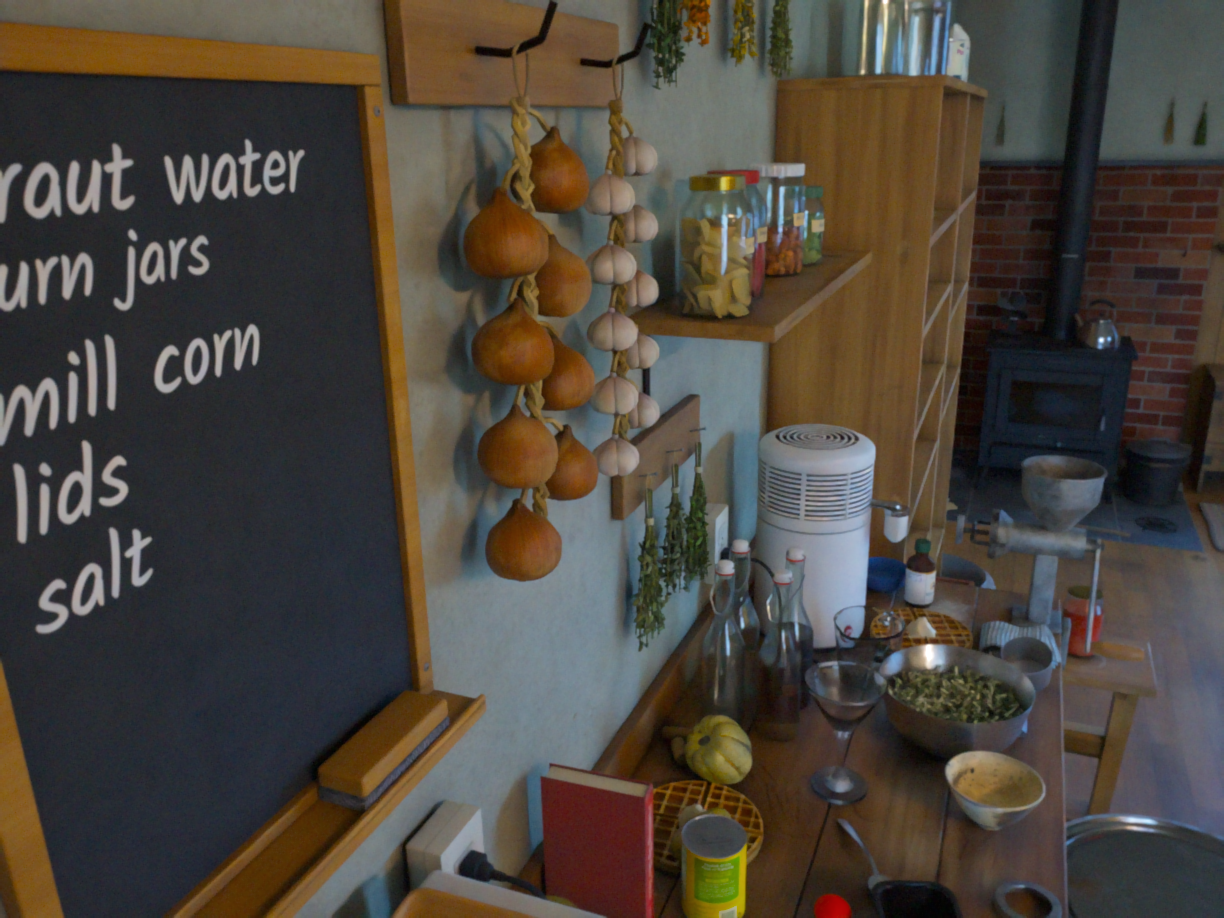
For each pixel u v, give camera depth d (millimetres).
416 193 830
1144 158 4958
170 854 640
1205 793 2770
